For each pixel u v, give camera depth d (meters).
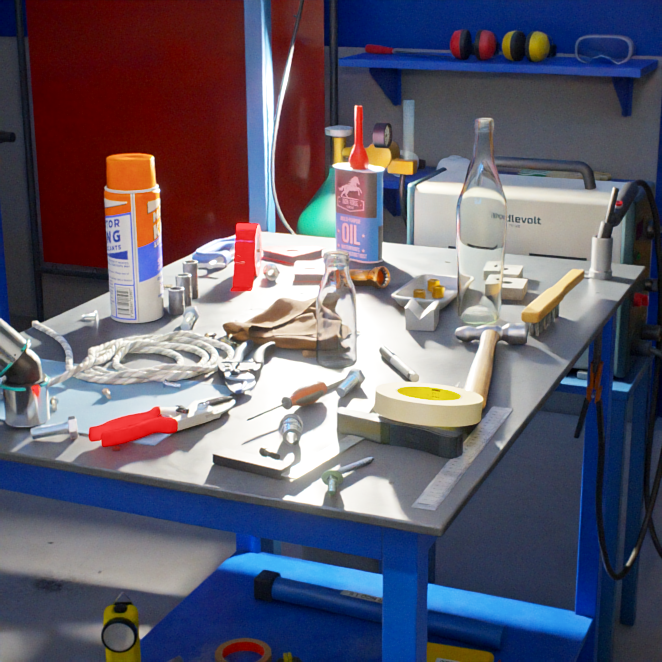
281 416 1.623
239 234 2.234
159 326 1.994
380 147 2.581
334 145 2.667
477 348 1.881
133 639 2.134
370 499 1.385
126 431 1.527
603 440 2.218
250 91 2.557
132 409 1.645
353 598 2.461
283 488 1.414
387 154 2.614
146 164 1.960
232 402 1.647
